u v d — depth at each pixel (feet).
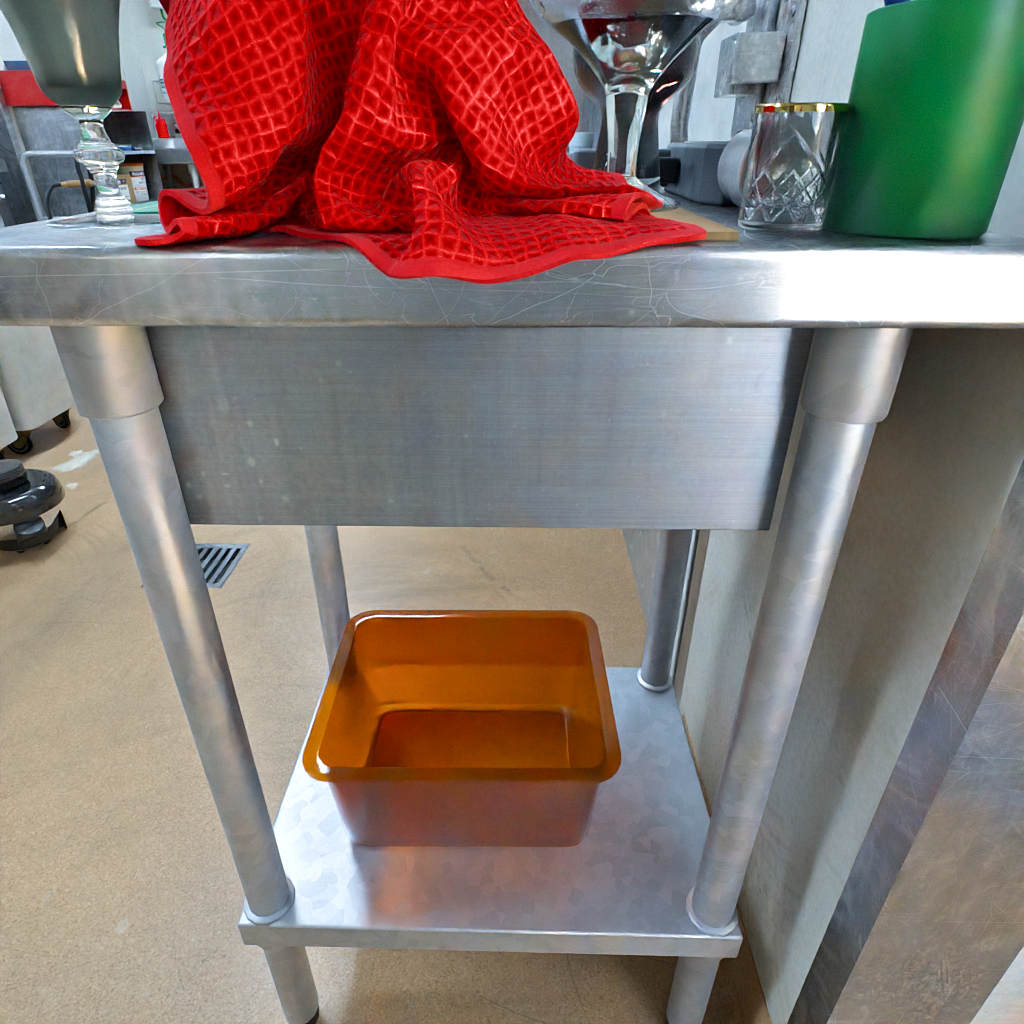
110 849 3.284
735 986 2.707
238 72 1.011
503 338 1.355
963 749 1.366
